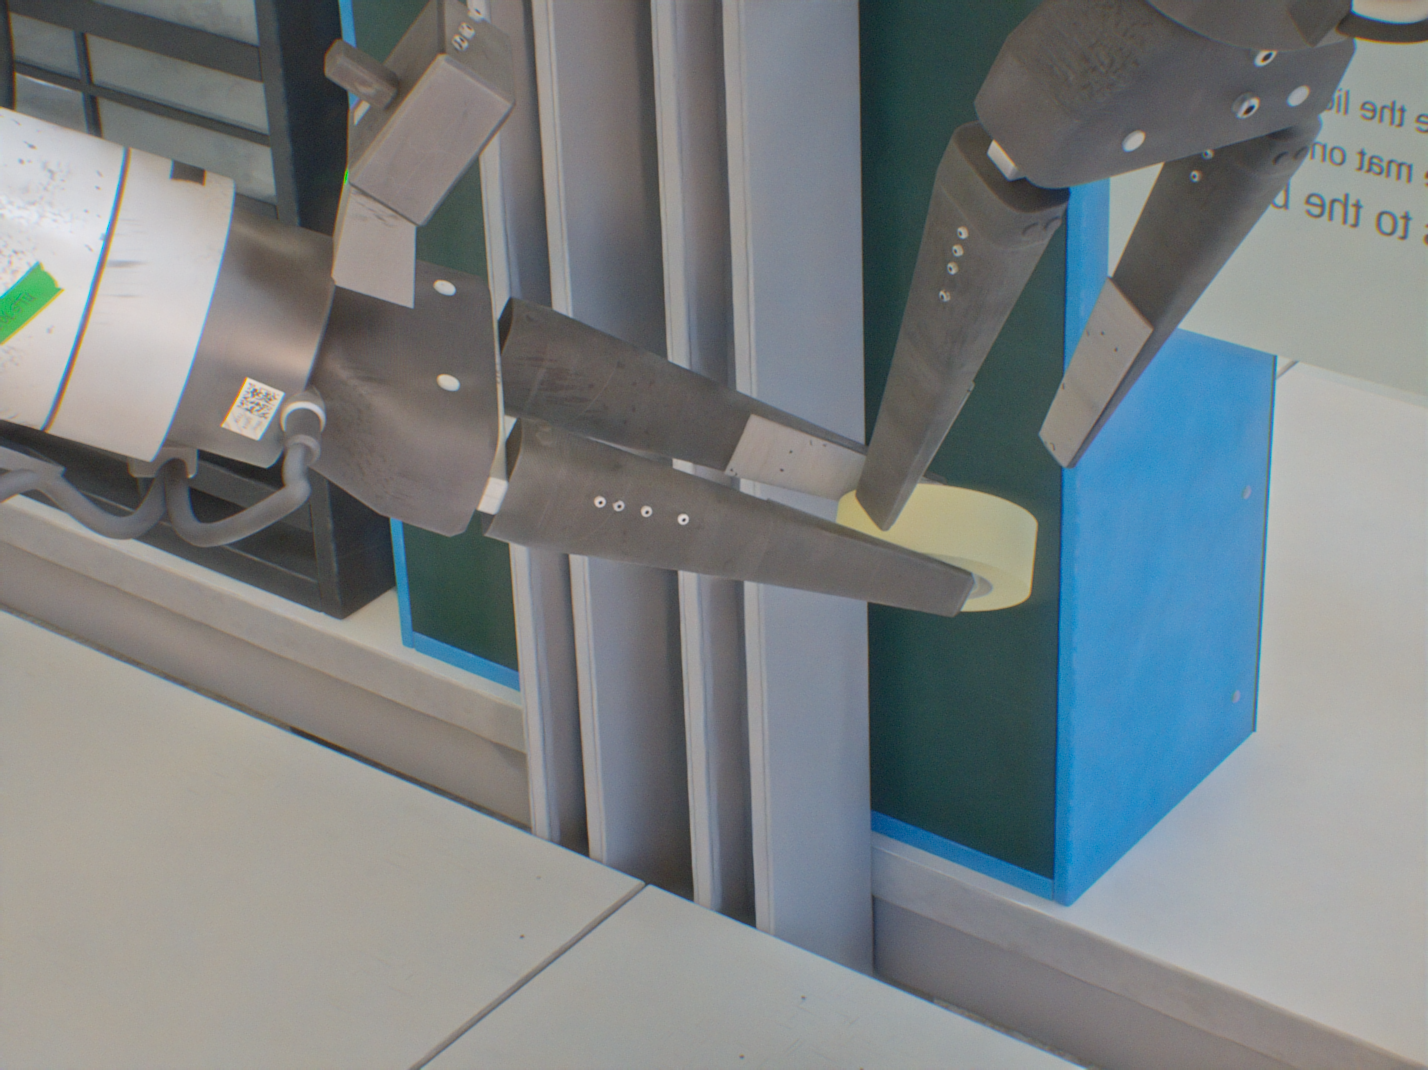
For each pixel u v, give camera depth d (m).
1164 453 1.278
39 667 1.512
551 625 1.352
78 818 1.405
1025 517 0.889
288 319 0.817
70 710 1.479
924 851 1.363
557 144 1.203
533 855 1.370
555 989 1.292
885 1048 1.253
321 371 0.822
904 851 1.363
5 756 1.449
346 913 1.340
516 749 1.482
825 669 1.293
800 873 1.322
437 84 0.790
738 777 1.338
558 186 1.213
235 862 1.373
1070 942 1.319
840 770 1.325
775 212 1.172
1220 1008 1.284
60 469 0.814
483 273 1.375
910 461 0.834
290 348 0.817
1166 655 1.333
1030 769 1.304
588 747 1.340
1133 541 1.278
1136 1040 1.330
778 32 1.142
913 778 1.347
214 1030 1.277
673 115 1.162
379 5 1.344
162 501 0.845
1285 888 1.332
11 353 0.800
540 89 1.196
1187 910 1.321
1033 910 1.326
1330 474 1.625
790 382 1.212
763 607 1.242
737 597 1.297
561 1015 1.277
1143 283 0.846
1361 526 1.580
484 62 0.801
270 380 0.817
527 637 1.334
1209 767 1.400
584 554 0.841
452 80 0.790
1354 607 1.516
